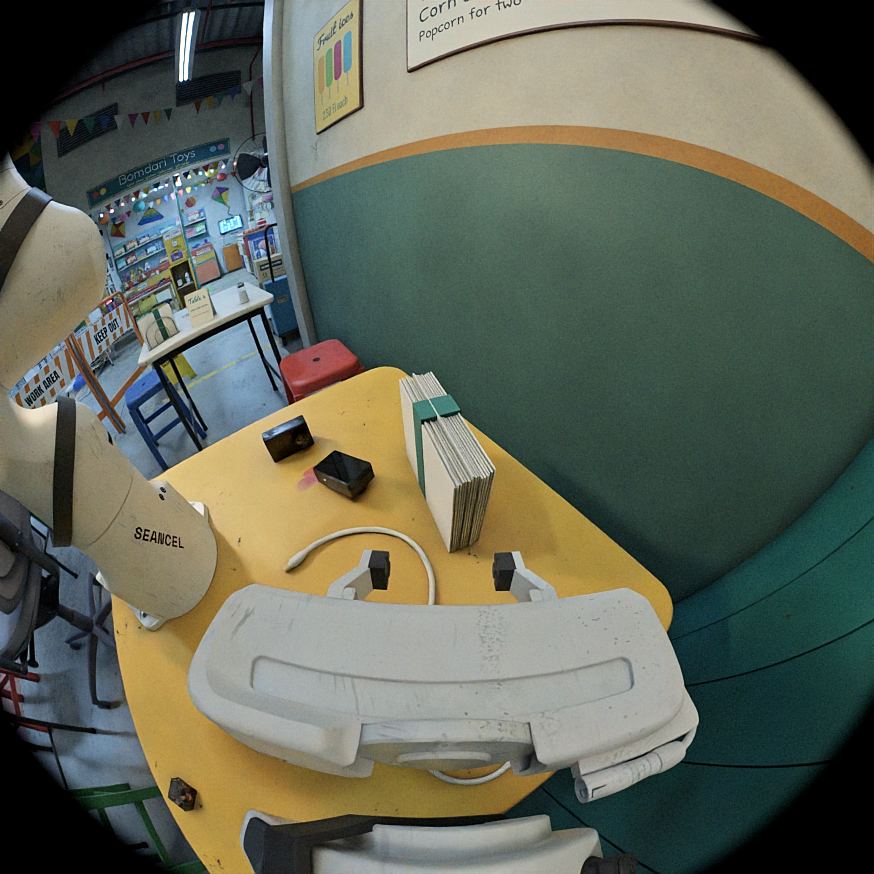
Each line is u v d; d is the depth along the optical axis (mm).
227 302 1009
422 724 57
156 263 4223
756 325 257
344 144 706
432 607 115
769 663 145
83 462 120
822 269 121
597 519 731
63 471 99
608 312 469
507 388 785
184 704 144
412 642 97
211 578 252
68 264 70
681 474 479
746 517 369
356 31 310
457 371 916
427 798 120
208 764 105
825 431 195
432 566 285
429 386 297
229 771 107
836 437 177
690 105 134
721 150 152
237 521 312
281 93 720
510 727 58
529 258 535
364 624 103
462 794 122
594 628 97
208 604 232
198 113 1561
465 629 103
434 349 951
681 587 557
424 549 299
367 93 498
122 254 3330
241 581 258
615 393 540
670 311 373
